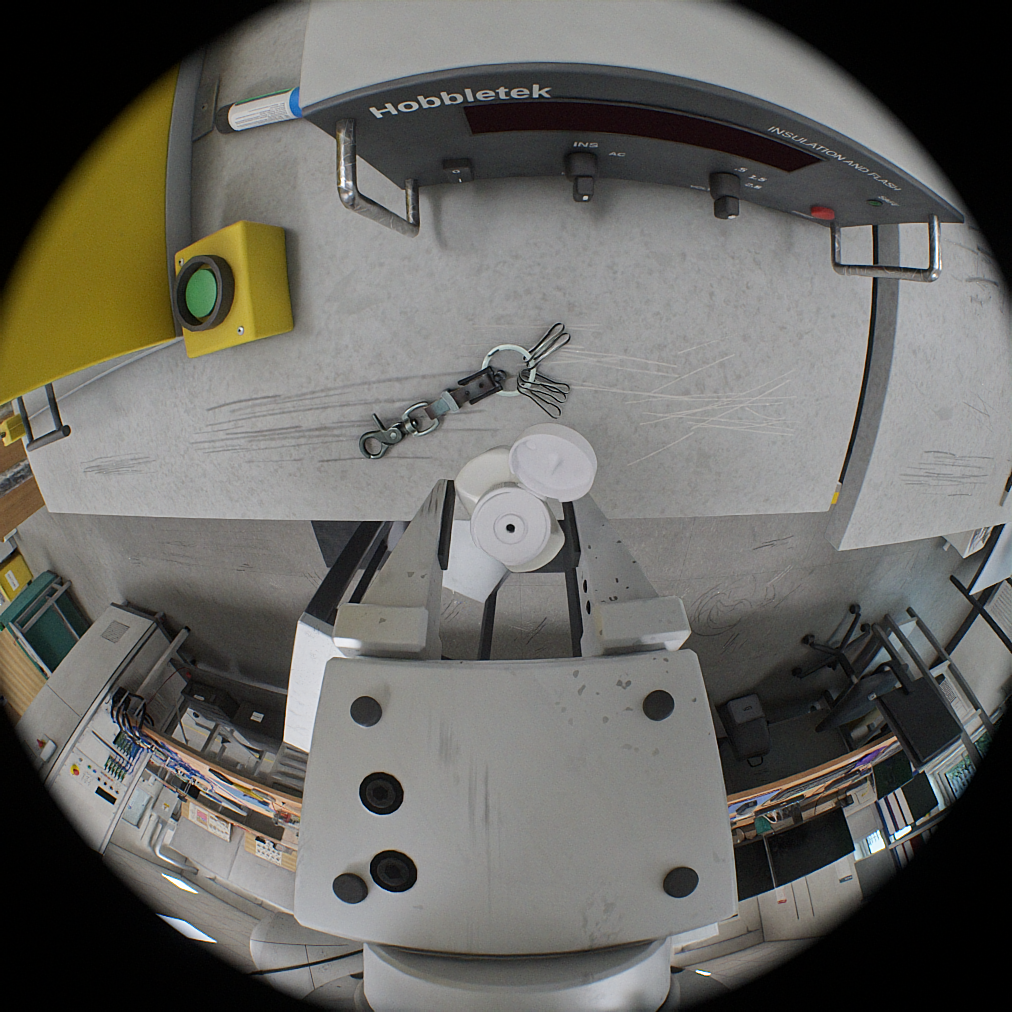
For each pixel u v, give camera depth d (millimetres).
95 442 280
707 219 178
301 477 286
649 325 218
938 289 152
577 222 190
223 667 1965
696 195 171
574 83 71
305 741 492
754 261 187
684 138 99
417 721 60
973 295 137
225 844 2606
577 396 245
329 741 56
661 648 81
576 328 223
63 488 323
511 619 1458
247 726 1468
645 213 182
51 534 1638
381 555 1001
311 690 393
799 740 1607
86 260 99
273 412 259
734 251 186
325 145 162
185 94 102
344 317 225
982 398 184
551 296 214
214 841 2581
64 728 768
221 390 251
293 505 300
